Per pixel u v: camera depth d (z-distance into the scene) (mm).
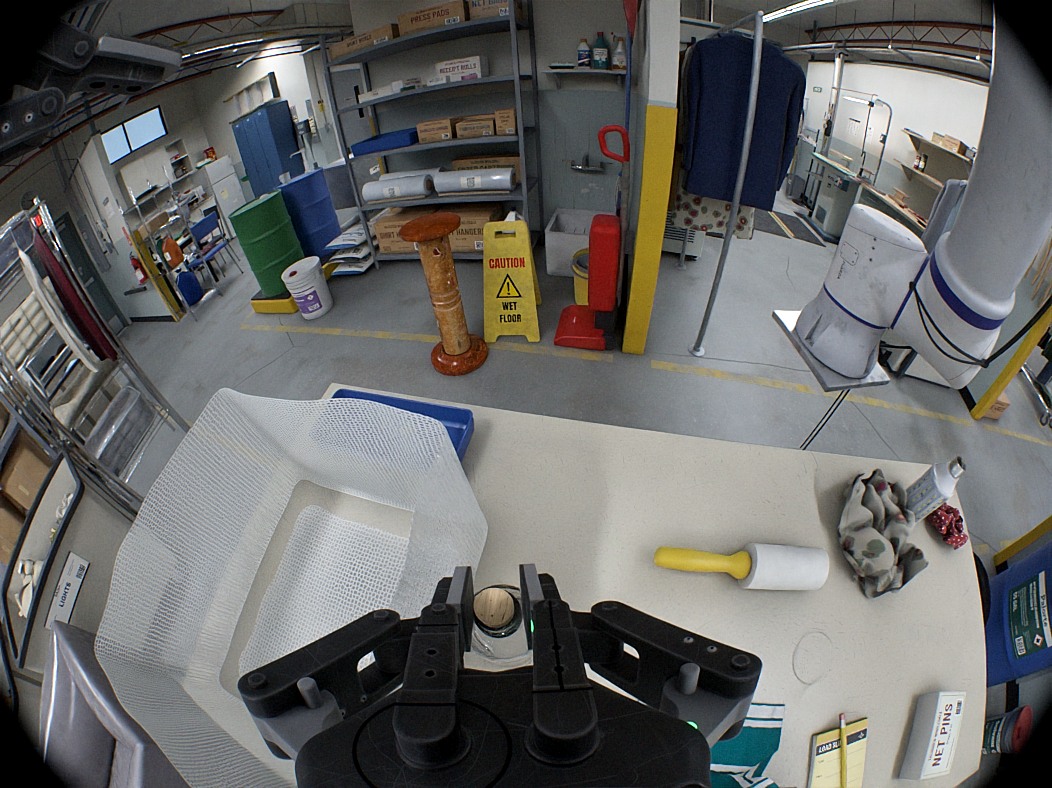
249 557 372
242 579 349
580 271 1906
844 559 320
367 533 405
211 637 259
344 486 451
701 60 860
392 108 2035
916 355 1405
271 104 3115
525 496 434
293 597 342
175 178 3038
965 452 1140
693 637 78
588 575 364
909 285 328
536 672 66
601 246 1476
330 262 2545
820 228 3121
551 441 486
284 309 2361
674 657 72
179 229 3304
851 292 437
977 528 826
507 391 1716
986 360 219
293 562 373
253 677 52
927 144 1329
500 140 1772
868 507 325
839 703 202
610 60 1573
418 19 1238
